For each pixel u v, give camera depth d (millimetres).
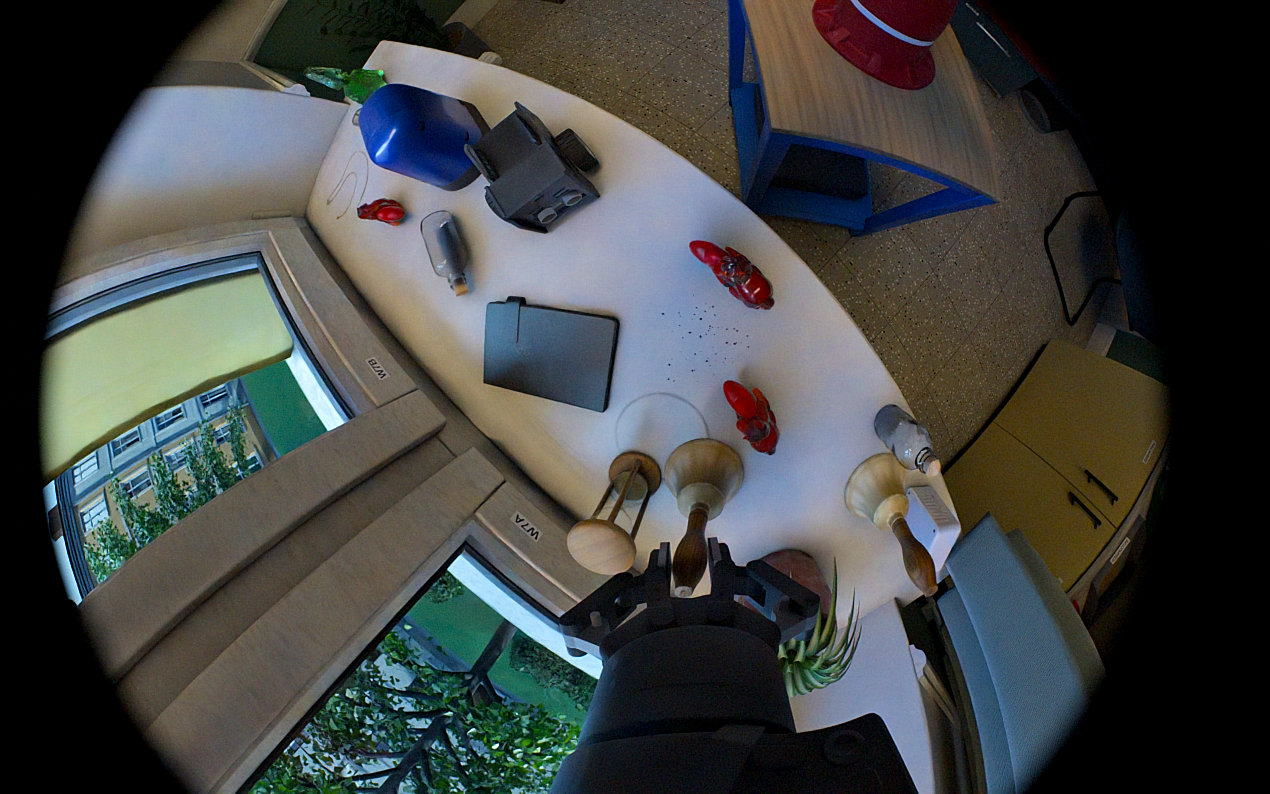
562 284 321
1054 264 364
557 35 744
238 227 244
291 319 302
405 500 266
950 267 679
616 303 313
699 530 256
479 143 236
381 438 287
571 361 331
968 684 131
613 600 174
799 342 274
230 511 133
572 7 659
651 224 276
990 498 584
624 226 284
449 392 410
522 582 313
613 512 270
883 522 244
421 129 195
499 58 352
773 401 300
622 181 267
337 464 235
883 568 316
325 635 141
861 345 254
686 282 287
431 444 353
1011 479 524
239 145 166
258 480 167
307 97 208
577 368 332
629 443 360
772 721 59
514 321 332
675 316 301
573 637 149
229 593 109
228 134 132
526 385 355
